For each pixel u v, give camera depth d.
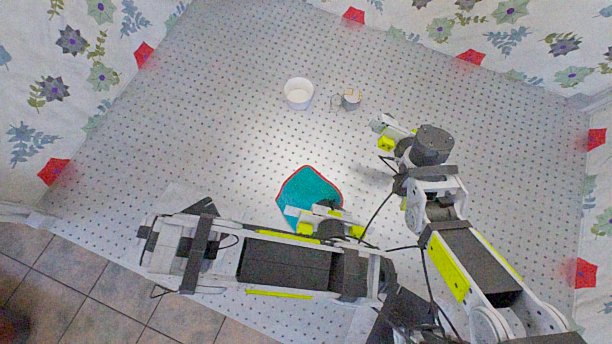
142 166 0.724
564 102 0.844
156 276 0.250
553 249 0.700
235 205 0.701
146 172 0.719
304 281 0.308
